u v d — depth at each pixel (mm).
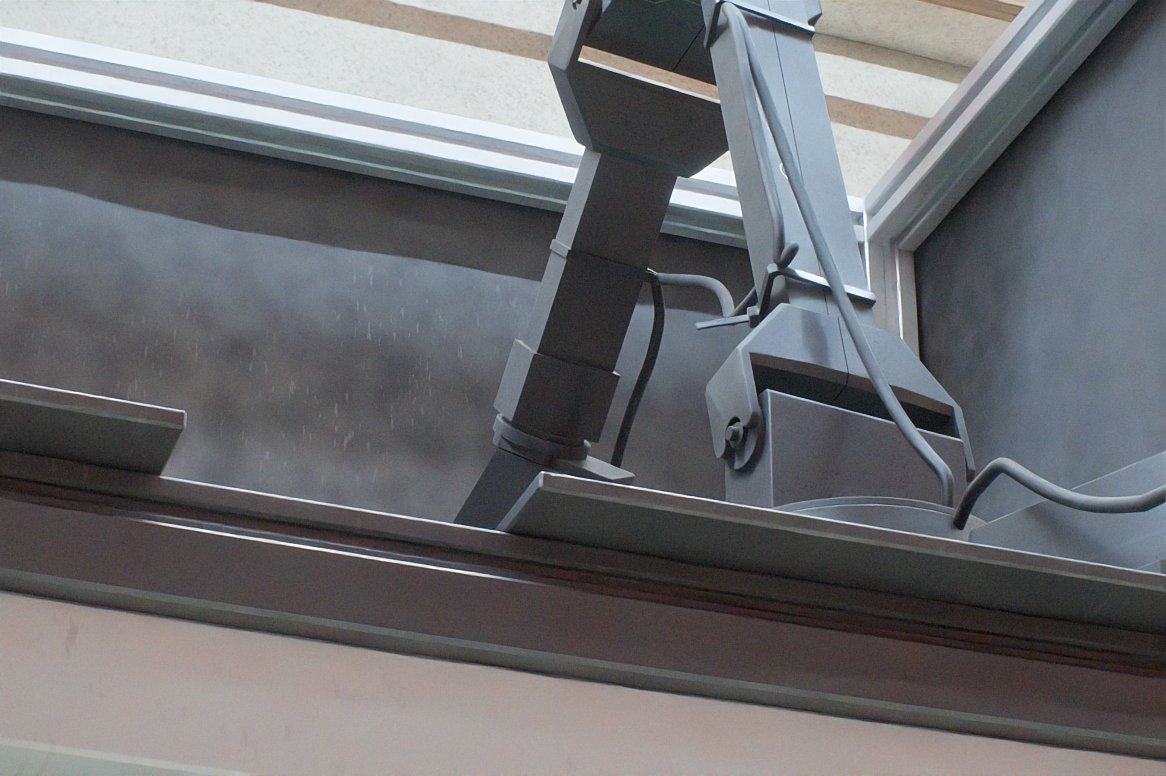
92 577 831
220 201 2111
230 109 2093
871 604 931
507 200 2185
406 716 856
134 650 836
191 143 2123
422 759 852
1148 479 984
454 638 862
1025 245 2077
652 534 900
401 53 3553
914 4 3736
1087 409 1945
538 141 2173
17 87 2056
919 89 3813
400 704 857
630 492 883
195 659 841
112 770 827
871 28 3782
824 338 1165
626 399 2154
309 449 2044
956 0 3592
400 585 863
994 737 923
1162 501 910
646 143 1375
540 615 875
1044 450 1996
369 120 2139
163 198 2094
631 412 1411
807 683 896
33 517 833
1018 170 2108
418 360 2106
